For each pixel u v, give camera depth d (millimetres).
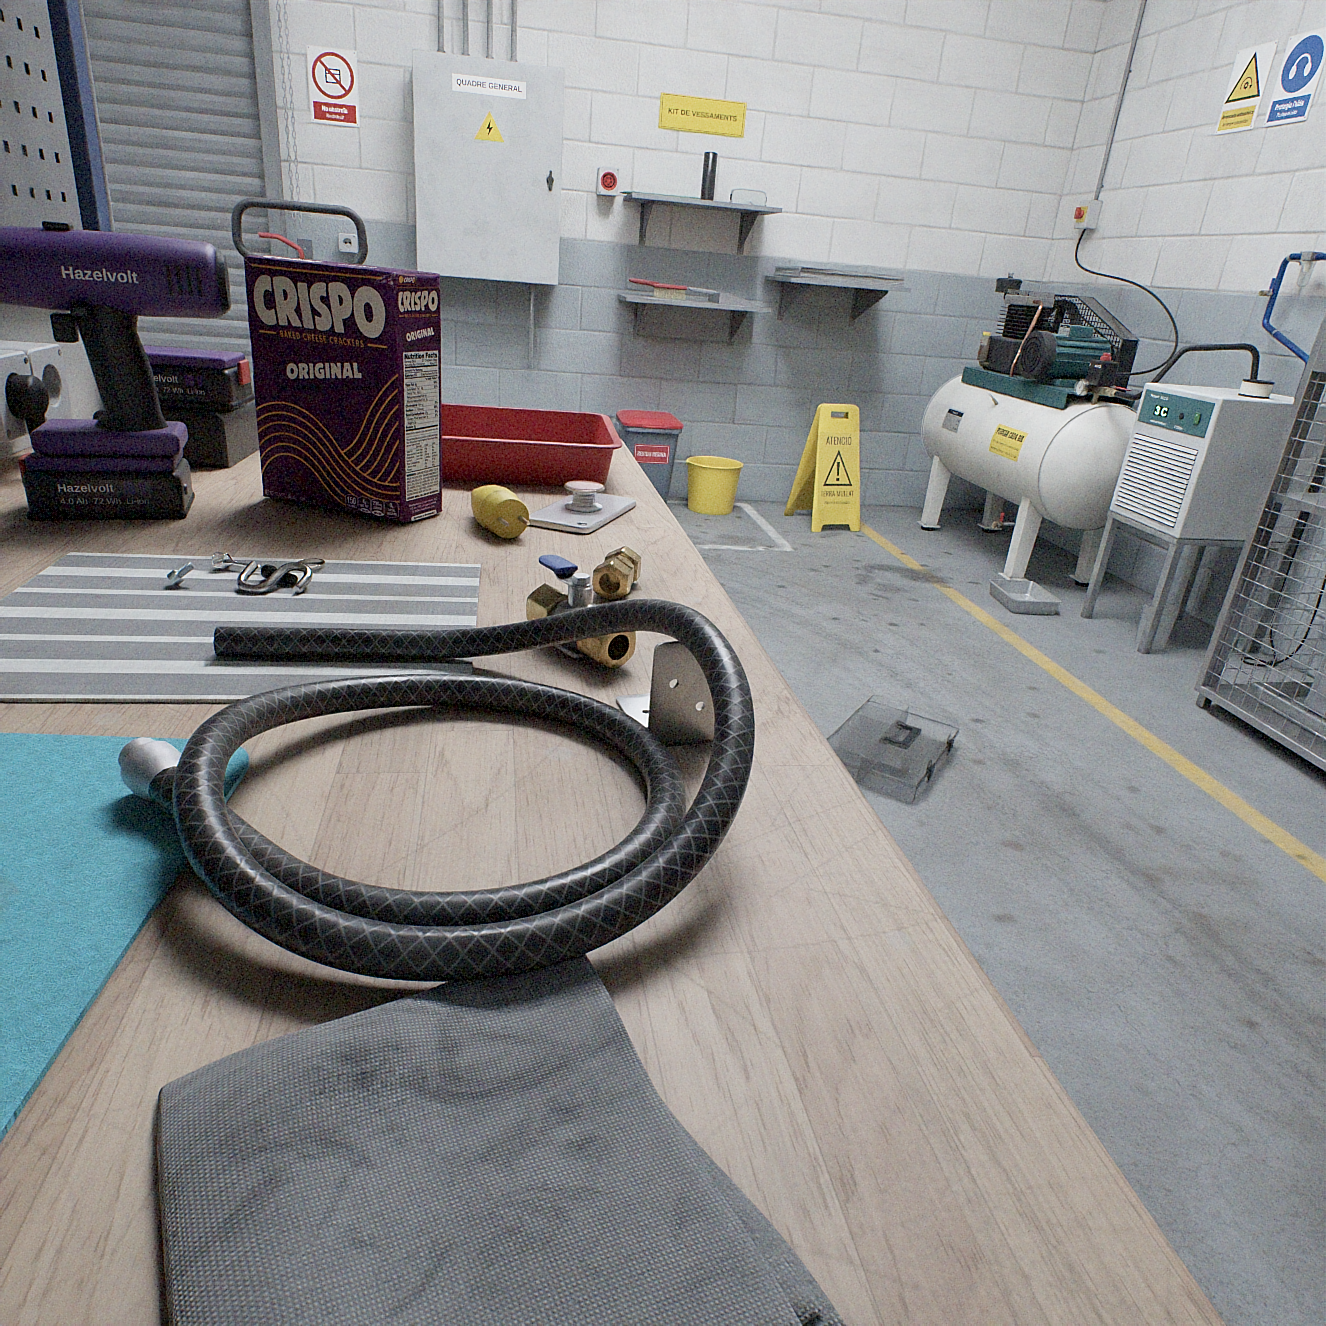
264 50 3704
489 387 4458
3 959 305
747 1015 312
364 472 808
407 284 752
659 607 467
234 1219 220
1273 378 3297
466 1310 213
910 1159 266
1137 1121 1365
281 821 394
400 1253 222
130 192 3856
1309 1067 1492
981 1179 262
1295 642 3199
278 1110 246
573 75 3989
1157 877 1957
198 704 484
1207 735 2640
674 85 4068
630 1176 248
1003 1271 238
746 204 4038
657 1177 248
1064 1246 245
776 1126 273
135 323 747
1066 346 3662
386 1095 260
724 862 392
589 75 3999
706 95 4104
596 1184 245
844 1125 275
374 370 776
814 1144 268
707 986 324
